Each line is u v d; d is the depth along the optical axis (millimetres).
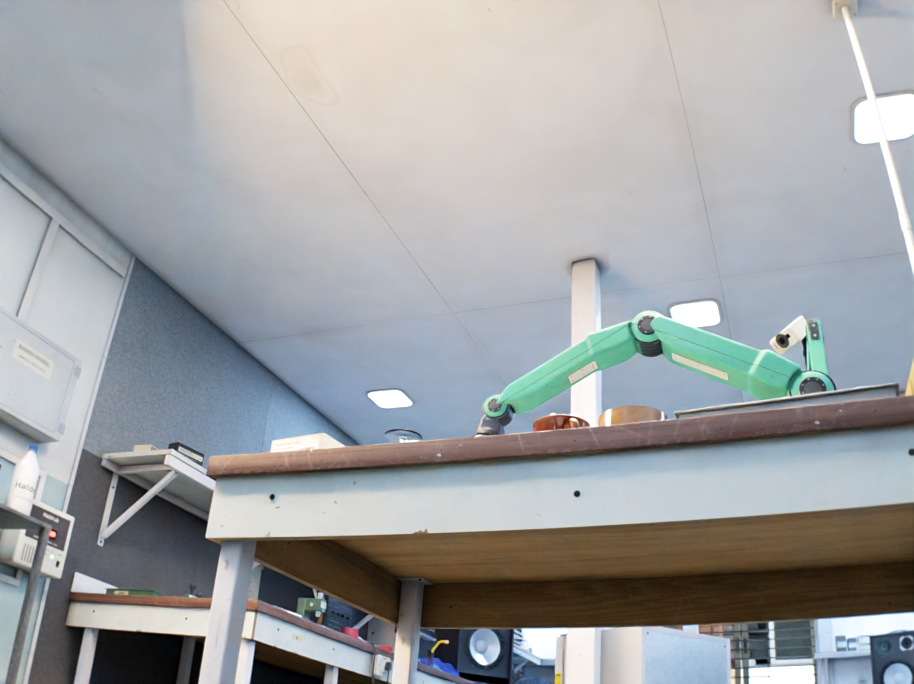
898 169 2817
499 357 4307
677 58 2495
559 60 2549
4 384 2812
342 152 3007
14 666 2401
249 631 2748
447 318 3999
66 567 3103
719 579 1626
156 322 3798
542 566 1648
